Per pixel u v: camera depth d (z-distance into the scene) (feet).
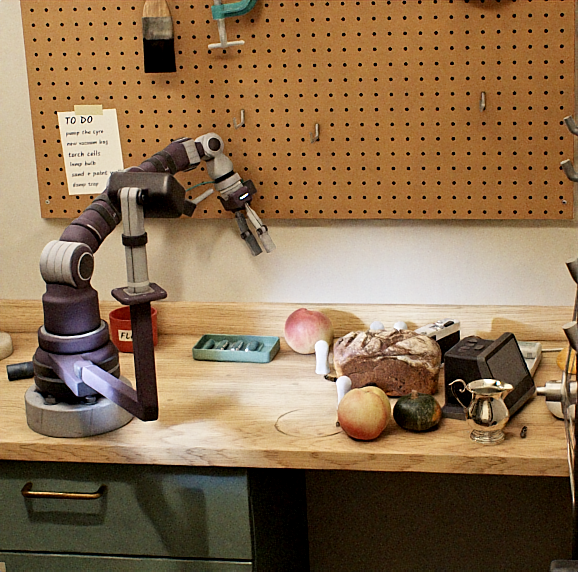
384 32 8.665
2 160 9.356
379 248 9.134
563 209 8.803
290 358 8.997
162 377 8.806
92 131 9.121
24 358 9.194
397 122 8.808
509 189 8.820
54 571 8.360
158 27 8.705
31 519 8.285
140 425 8.173
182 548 8.188
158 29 8.708
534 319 9.050
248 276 9.322
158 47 8.739
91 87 9.043
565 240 8.935
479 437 7.752
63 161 9.211
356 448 7.777
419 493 9.571
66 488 8.193
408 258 9.123
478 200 8.869
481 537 9.593
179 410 8.341
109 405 8.068
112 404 8.079
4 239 9.511
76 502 8.208
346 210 9.016
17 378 8.893
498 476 9.450
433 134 8.795
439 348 8.336
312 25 8.720
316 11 8.692
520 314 9.055
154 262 9.395
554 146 8.703
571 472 5.596
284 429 8.040
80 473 8.152
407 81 8.728
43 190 9.288
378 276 9.188
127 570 8.283
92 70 9.011
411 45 8.662
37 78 9.081
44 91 9.098
